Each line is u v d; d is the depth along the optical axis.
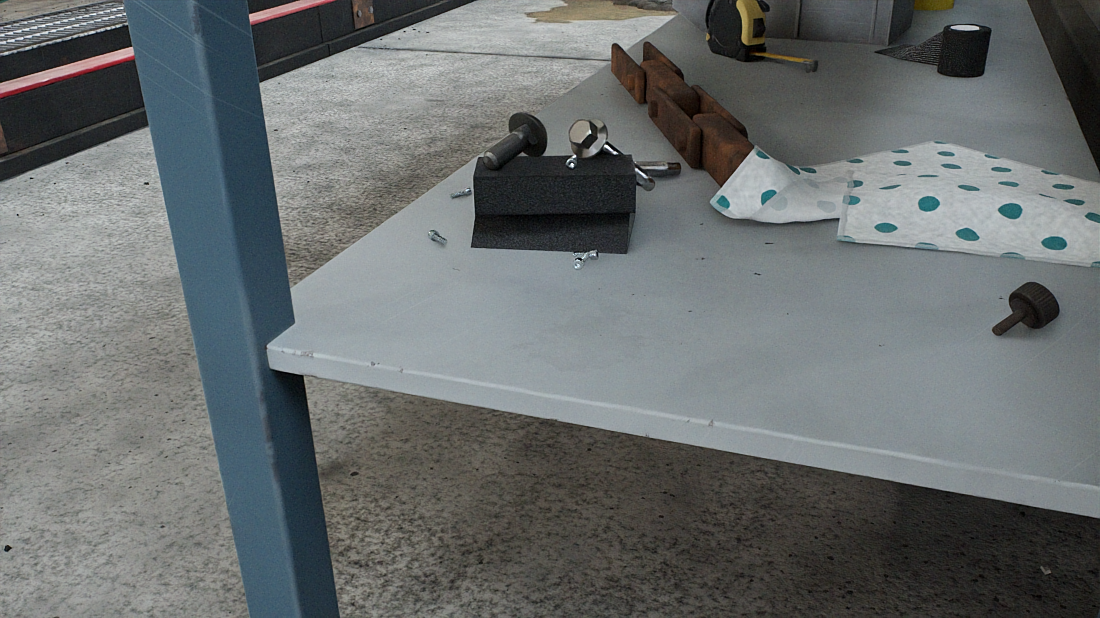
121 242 1.334
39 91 1.655
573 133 0.626
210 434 0.898
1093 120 1.470
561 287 0.572
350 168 1.607
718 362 0.488
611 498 0.799
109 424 0.918
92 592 0.713
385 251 0.628
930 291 0.556
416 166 1.609
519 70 2.238
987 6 1.399
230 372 0.518
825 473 0.823
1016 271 0.578
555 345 0.508
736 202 0.656
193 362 1.023
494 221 0.634
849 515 0.772
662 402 0.455
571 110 0.933
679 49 1.178
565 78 2.155
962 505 0.780
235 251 0.482
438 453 0.862
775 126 0.867
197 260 0.492
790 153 0.795
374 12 2.631
